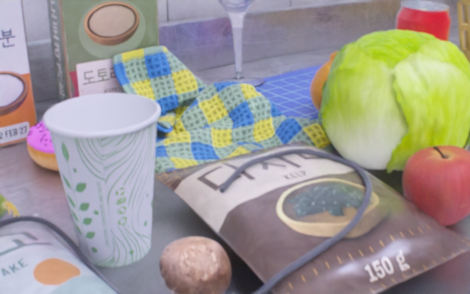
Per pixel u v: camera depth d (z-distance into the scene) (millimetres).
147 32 621
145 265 397
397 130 468
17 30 553
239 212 389
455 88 471
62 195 490
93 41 587
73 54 579
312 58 937
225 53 877
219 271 355
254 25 891
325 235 361
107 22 589
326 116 525
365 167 509
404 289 373
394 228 374
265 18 900
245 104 598
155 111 384
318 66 881
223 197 409
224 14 867
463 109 474
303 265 342
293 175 428
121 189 364
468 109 477
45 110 692
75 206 374
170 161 525
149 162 375
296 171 435
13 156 564
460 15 903
